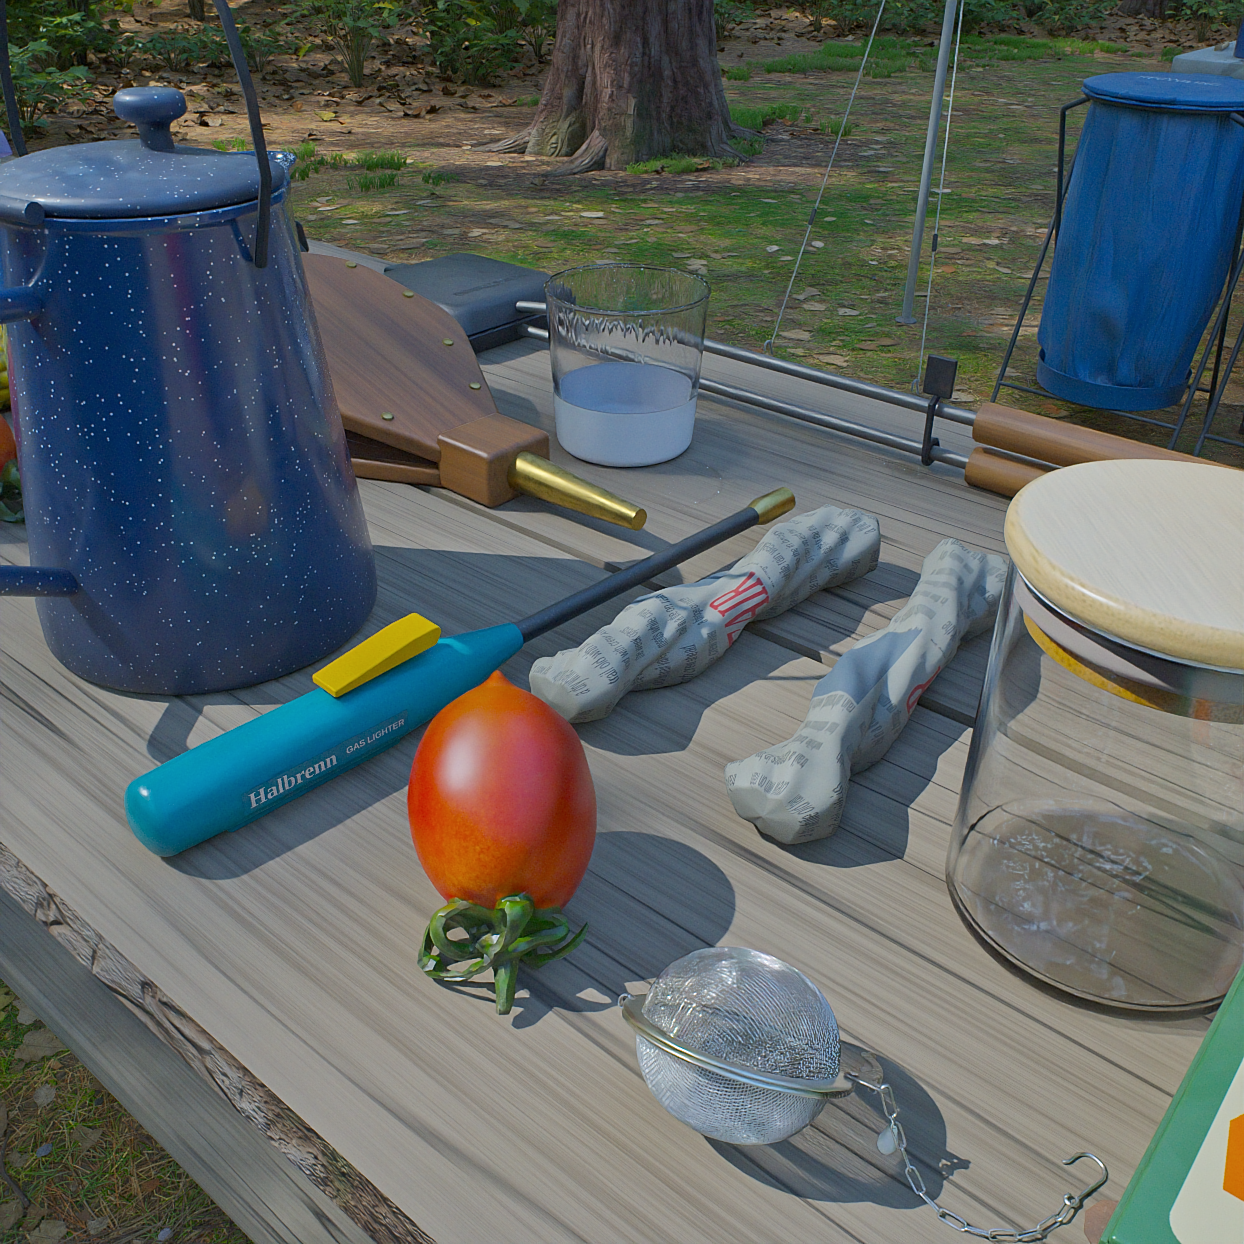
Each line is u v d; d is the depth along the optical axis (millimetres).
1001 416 604
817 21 9687
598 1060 323
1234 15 9190
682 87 5113
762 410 720
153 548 430
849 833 401
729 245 4041
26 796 411
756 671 482
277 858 387
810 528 518
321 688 419
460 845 328
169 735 441
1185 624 269
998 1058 325
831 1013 294
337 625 481
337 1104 310
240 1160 790
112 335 398
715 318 3372
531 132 5310
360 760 427
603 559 560
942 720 456
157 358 403
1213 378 2661
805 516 531
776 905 373
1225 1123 245
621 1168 296
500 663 462
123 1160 1149
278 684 470
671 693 469
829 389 751
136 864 384
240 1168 785
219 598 443
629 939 360
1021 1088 317
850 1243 280
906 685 434
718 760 433
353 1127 304
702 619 469
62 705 456
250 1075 319
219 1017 333
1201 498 323
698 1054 273
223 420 420
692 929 363
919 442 646
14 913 973
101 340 399
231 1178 779
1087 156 2420
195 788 376
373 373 640
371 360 648
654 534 582
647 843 396
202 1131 807
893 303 3521
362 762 428
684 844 395
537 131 5286
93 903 369
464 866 329
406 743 439
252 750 390
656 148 5160
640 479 635
